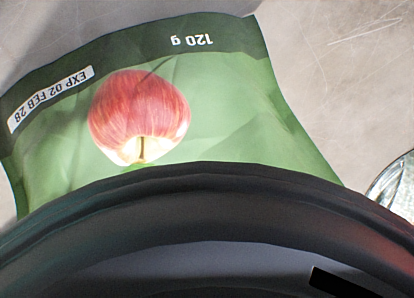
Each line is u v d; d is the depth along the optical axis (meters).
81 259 0.079
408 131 0.516
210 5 0.410
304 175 0.093
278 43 0.439
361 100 0.485
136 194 0.089
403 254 0.086
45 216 0.091
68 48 0.404
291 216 0.083
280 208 0.085
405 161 0.527
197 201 0.085
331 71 0.463
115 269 0.078
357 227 0.087
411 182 0.526
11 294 0.080
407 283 0.079
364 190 0.543
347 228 0.085
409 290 0.079
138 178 0.091
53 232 0.088
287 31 0.435
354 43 0.454
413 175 0.526
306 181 0.092
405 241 0.089
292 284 0.078
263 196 0.088
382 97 0.488
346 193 0.092
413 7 0.448
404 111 0.502
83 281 0.078
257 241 0.078
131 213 0.085
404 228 0.092
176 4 0.404
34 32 0.392
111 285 0.078
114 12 0.397
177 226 0.079
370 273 0.079
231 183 0.089
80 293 0.078
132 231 0.080
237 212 0.082
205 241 0.078
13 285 0.080
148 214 0.083
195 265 0.078
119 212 0.086
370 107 0.491
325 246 0.079
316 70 0.459
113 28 0.403
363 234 0.085
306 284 0.078
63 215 0.089
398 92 0.489
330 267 0.078
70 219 0.088
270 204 0.085
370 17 0.444
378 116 0.499
